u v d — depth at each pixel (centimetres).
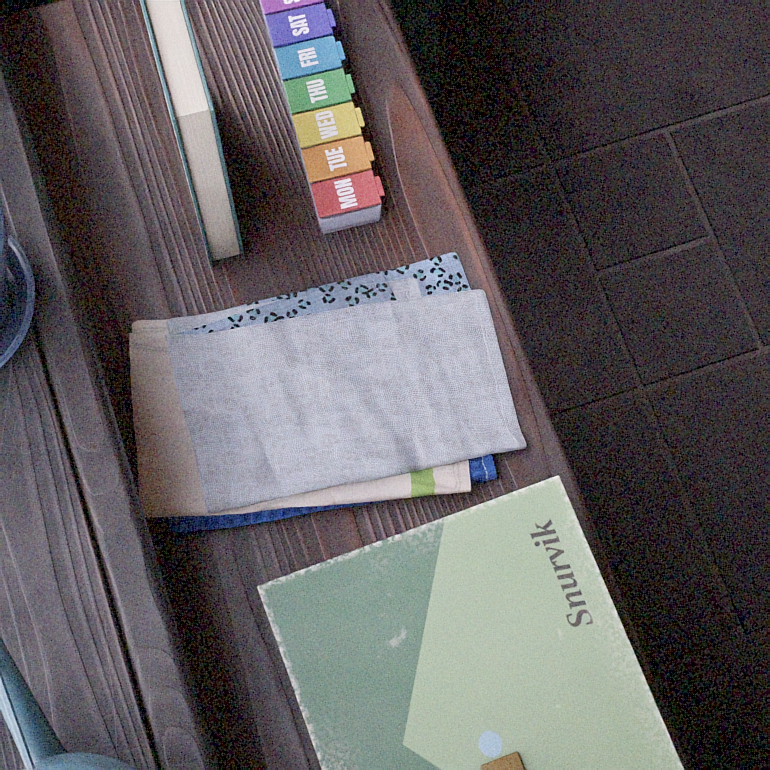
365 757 90.1
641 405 189.2
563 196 198.3
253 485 101.7
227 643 101.3
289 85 111.1
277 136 112.7
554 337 192.1
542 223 196.8
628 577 182.6
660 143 200.3
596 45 204.8
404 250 109.9
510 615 92.6
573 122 201.2
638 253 195.5
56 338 93.5
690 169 199.1
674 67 203.7
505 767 89.7
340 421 104.0
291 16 112.9
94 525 90.1
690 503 185.7
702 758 176.2
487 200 197.9
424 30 169.2
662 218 197.0
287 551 103.2
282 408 104.3
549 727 90.5
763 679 178.9
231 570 102.8
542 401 106.4
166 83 91.5
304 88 111.0
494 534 94.1
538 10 206.4
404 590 93.1
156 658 87.5
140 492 101.9
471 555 93.7
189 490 102.4
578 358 191.2
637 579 182.6
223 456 103.1
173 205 111.1
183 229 110.5
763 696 178.2
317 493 102.2
